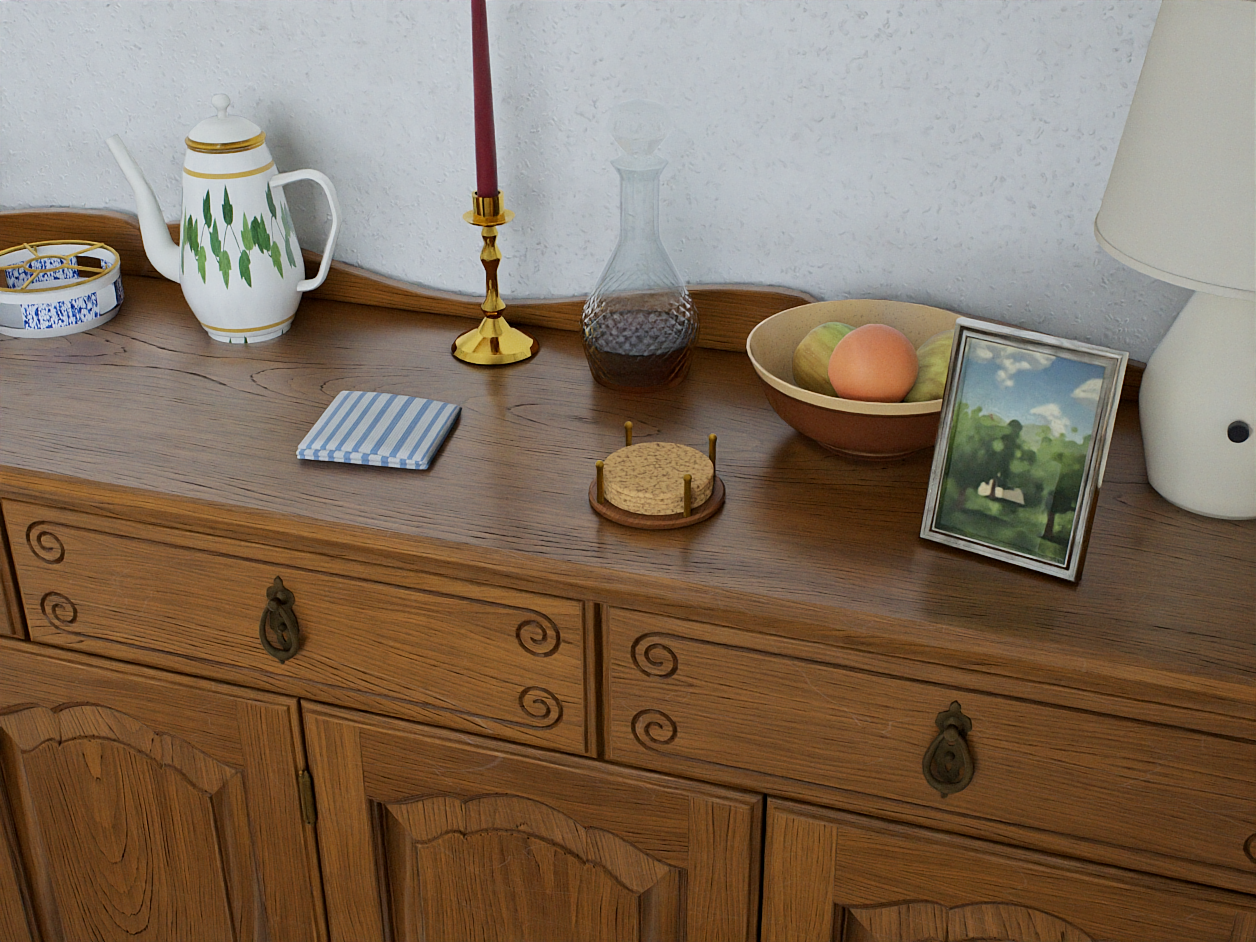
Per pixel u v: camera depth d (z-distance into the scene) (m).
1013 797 1.227
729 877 1.359
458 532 1.285
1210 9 1.108
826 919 1.346
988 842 1.264
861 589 1.205
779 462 1.389
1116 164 1.230
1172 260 1.163
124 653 1.474
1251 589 1.202
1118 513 1.305
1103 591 1.200
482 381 1.542
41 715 1.565
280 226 1.591
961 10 1.408
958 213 1.492
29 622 1.497
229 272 1.574
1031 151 1.444
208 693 1.463
